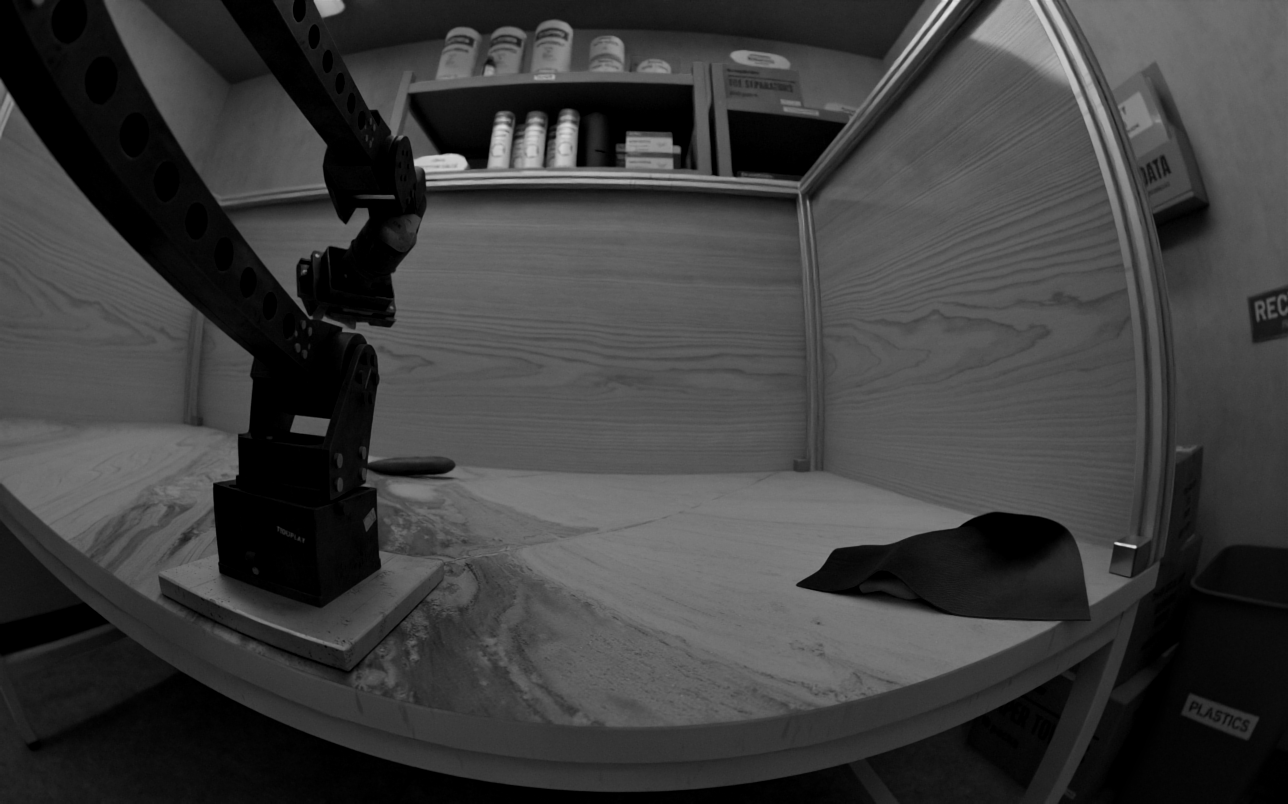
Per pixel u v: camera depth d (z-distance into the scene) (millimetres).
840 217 894
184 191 133
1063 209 333
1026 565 266
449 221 1056
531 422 980
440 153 1619
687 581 365
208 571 212
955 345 532
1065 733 167
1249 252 306
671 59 1481
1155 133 486
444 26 1731
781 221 1063
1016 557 290
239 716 604
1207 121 363
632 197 1068
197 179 141
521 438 974
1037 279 380
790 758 169
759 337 1016
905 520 487
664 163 1217
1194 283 470
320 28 219
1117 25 546
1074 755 145
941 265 566
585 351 1007
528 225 1055
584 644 252
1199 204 421
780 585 342
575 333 1013
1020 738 449
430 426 975
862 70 1787
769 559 410
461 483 768
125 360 726
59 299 516
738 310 1026
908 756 620
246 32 177
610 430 979
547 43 1325
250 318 196
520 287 1030
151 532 258
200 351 992
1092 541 258
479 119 1457
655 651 244
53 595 459
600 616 295
